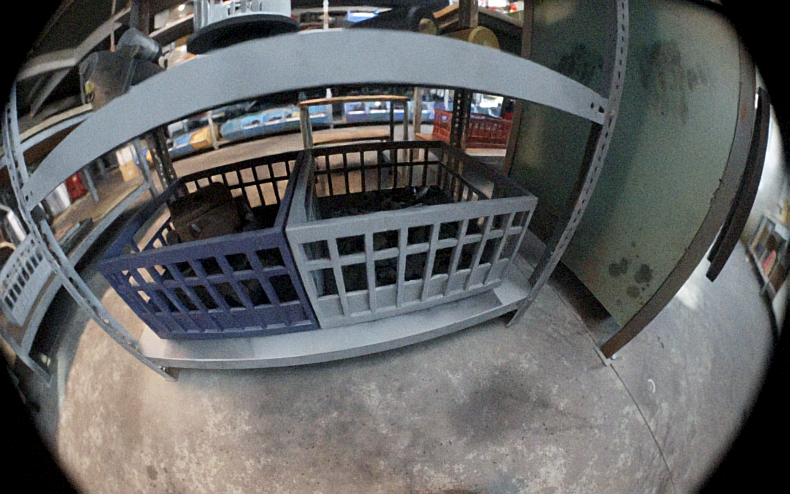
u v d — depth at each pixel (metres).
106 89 0.106
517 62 0.141
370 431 0.311
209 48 0.181
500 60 0.139
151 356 0.251
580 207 0.285
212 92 0.105
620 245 0.342
